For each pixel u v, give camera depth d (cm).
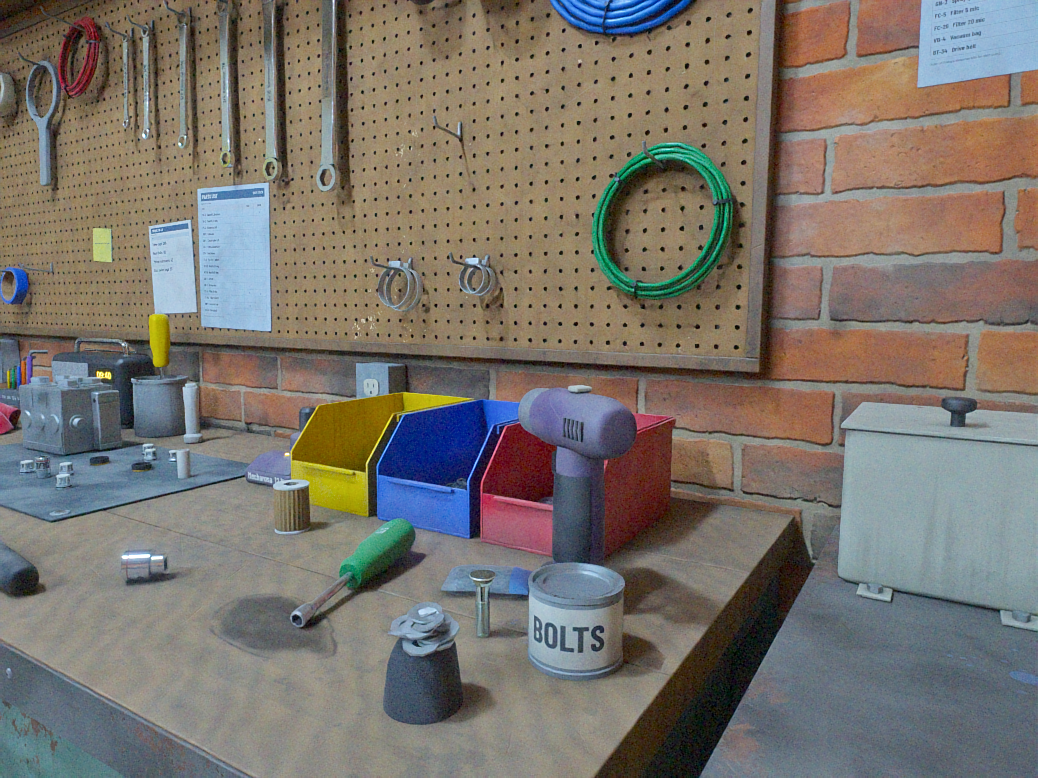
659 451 86.3
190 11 139.4
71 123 166.5
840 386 85.9
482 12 104.5
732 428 93.4
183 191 146.4
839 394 86.1
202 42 138.7
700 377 95.0
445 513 81.4
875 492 65.5
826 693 48.4
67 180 169.8
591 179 97.9
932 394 80.9
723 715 86.5
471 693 48.2
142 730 45.0
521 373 110.0
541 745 42.5
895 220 81.2
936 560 63.4
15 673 54.2
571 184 99.5
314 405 135.4
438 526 82.2
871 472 65.5
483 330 109.8
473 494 80.0
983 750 42.3
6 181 185.7
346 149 121.4
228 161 133.6
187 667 51.5
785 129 86.5
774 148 87.0
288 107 127.8
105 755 47.9
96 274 167.0
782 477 90.6
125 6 151.4
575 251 100.3
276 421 141.7
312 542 78.7
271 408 142.1
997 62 74.7
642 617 60.1
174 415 141.3
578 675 49.9
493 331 108.9
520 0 101.0
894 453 64.3
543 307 103.8
